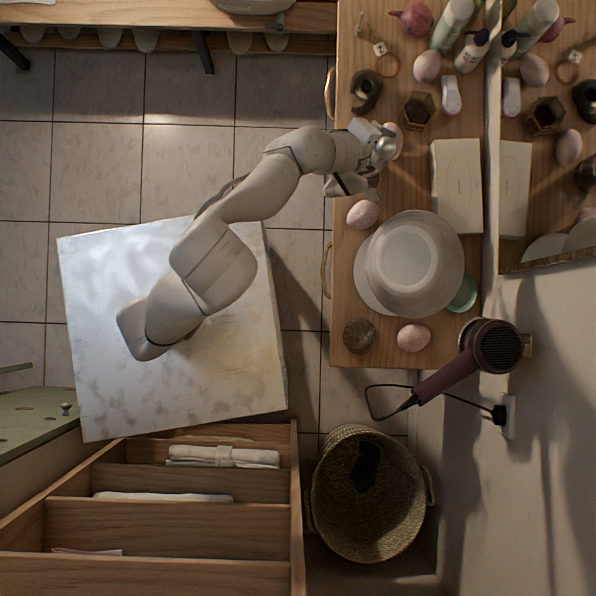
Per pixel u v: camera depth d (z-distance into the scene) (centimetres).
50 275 248.8
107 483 166.1
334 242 165.6
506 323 120.6
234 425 236.3
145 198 249.6
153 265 161.6
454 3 145.6
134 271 161.5
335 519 225.8
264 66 250.8
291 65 250.9
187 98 250.4
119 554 131.2
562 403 114.8
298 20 204.8
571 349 111.7
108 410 160.9
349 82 166.3
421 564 215.1
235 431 236.3
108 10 204.5
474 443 168.7
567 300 113.9
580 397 107.7
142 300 129.1
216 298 92.8
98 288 161.4
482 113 166.4
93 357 161.1
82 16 204.4
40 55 250.3
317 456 234.3
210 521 134.3
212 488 166.3
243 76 250.7
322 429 248.5
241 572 102.4
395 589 194.4
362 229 165.7
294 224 249.8
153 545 134.2
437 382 120.9
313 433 248.6
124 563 102.3
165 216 249.5
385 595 190.0
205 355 161.3
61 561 102.3
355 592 191.5
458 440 184.6
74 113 250.0
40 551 132.4
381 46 166.3
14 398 202.2
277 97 250.6
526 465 131.4
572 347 111.4
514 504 137.7
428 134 166.2
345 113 166.2
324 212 250.1
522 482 133.4
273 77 250.7
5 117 249.8
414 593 191.9
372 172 152.5
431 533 215.4
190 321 105.3
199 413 161.0
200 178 249.9
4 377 248.0
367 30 166.6
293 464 171.2
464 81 166.5
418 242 129.4
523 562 131.3
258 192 103.2
